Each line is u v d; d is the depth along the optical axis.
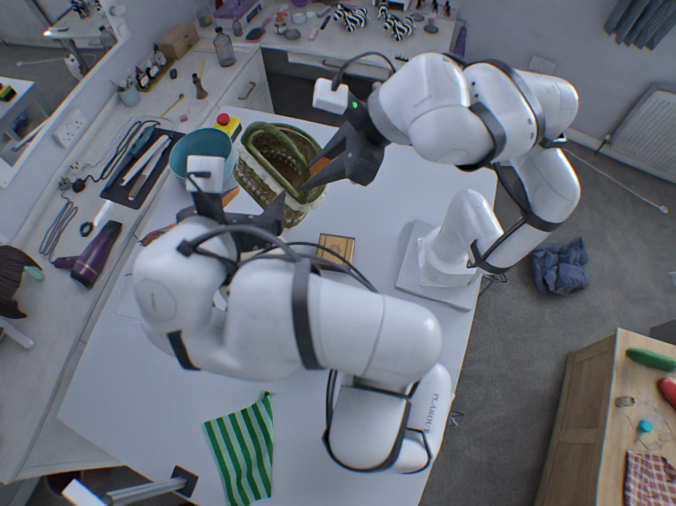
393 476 0.747
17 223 1.161
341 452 0.372
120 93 1.386
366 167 0.470
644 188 2.066
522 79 0.404
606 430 1.093
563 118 0.447
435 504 1.418
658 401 1.114
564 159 0.490
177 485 0.707
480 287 1.847
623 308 1.734
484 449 1.509
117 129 1.416
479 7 1.750
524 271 1.869
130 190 1.265
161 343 0.353
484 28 1.856
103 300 1.149
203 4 1.764
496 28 1.821
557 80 0.439
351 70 1.636
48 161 1.230
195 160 0.385
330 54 1.544
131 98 1.430
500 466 1.466
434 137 0.372
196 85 1.391
